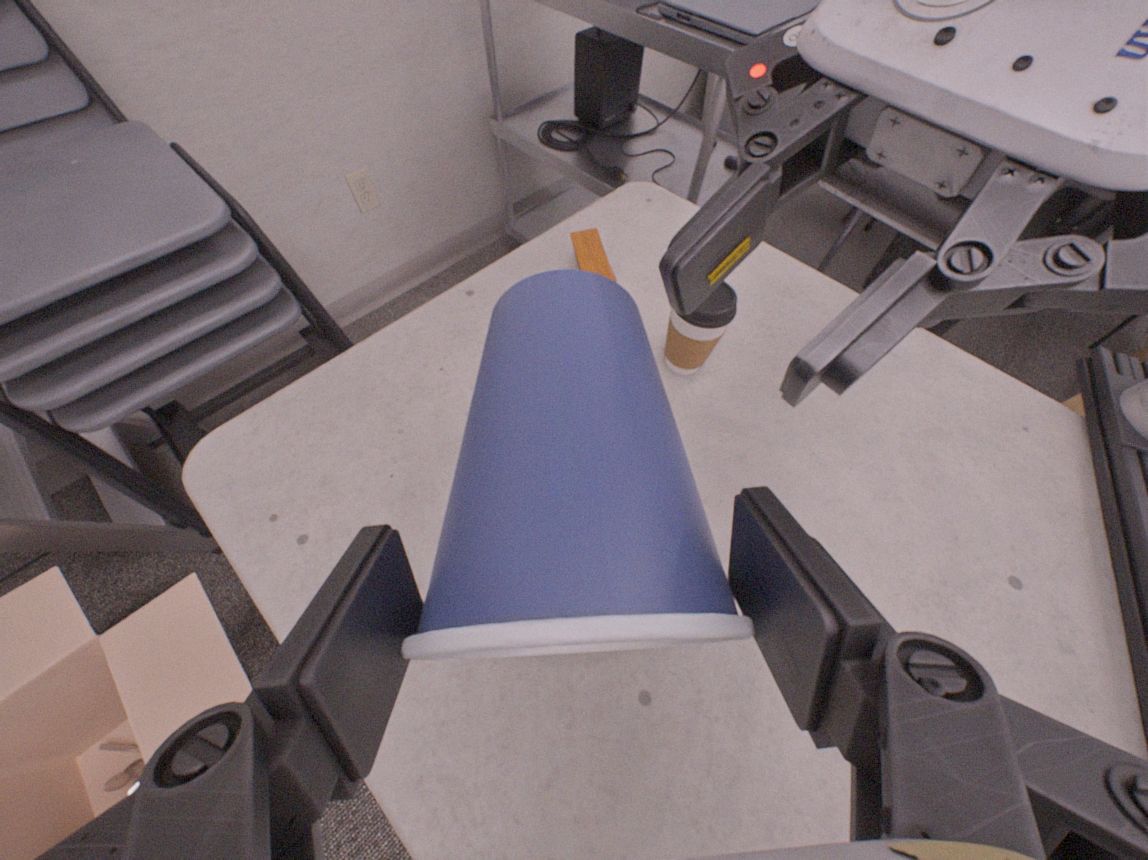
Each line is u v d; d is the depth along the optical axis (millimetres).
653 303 550
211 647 700
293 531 385
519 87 1411
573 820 292
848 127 134
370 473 417
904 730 50
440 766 304
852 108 128
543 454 97
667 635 75
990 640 359
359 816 834
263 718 64
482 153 1463
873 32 110
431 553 380
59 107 700
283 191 1106
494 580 83
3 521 720
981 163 112
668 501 97
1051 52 94
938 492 428
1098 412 470
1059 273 96
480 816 291
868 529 405
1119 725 331
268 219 1121
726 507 412
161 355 656
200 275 632
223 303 692
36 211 593
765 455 442
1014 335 1570
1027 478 439
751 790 304
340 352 1295
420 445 434
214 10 834
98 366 621
